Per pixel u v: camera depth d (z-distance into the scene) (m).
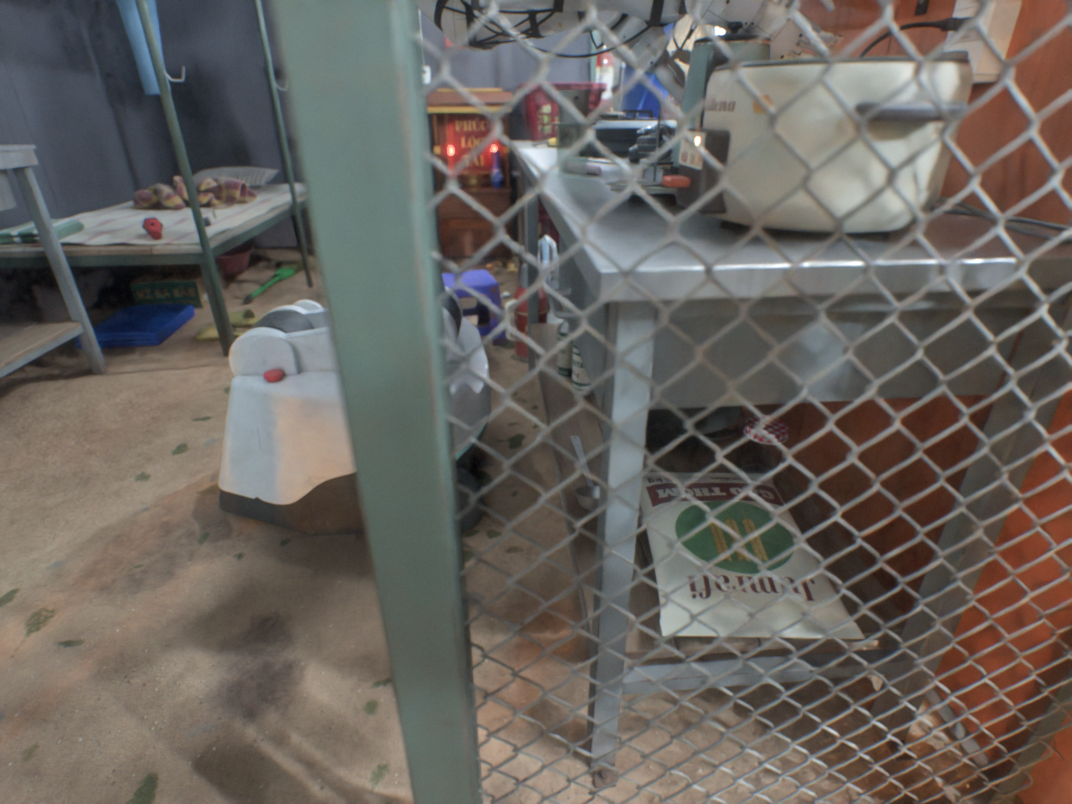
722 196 0.601
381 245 0.269
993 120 0.777
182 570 1.256
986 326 0.638
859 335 0.630
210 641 1.088
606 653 0.761
